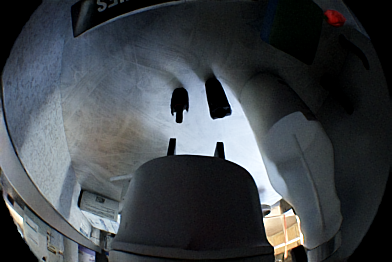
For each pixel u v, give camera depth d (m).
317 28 0.104
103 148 0.261
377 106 0.075
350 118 0.144
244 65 0.179
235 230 0.054
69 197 0.277
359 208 0.079
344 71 0.152
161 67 0.179
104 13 0.088
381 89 0.056
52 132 0.182
